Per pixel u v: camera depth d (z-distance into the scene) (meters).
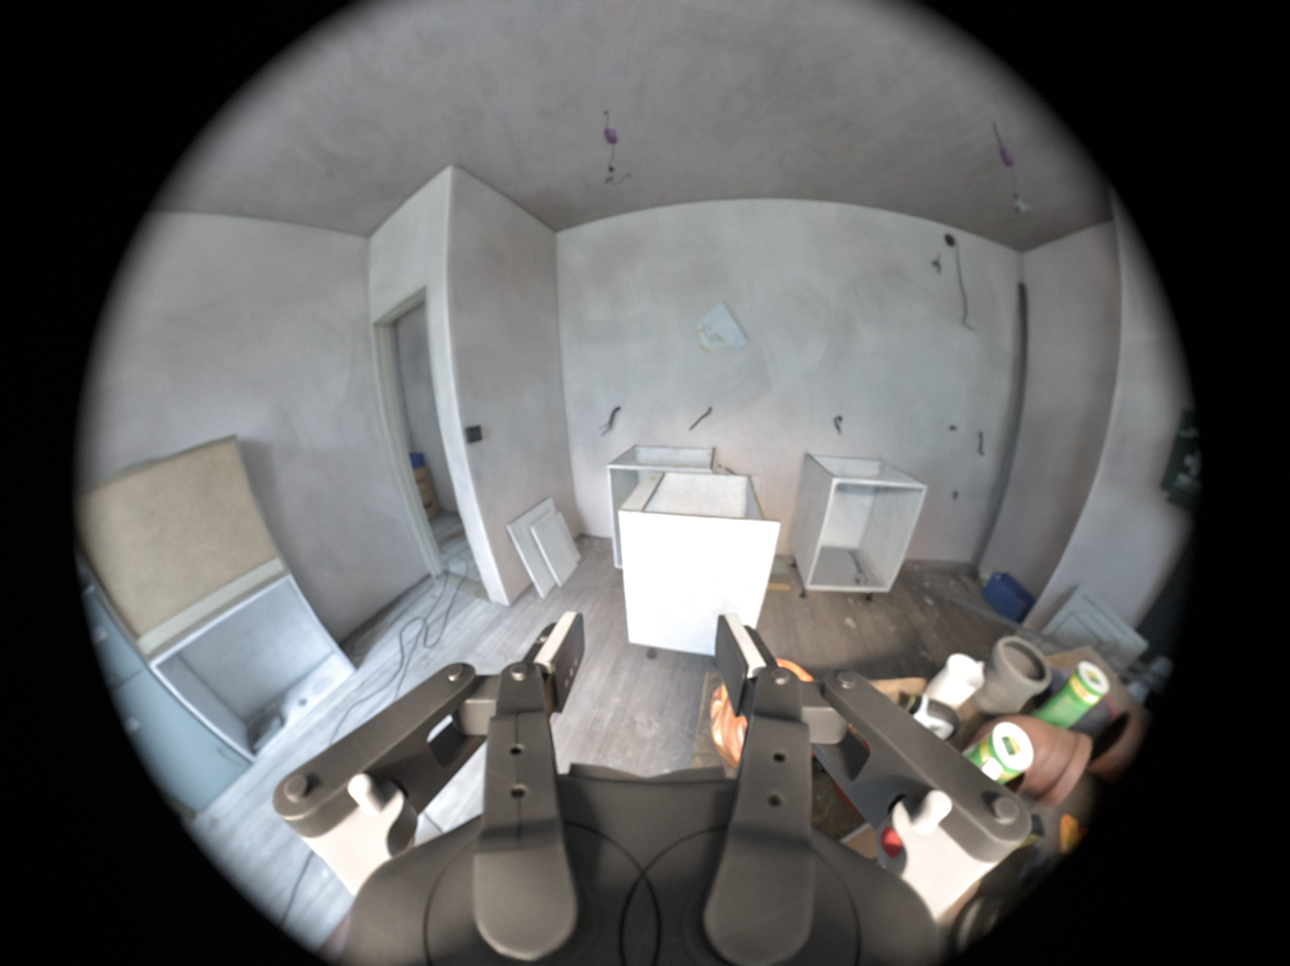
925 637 1.032
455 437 1.241
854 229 1.048
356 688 0.869
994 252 0.646
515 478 1.648
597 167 0.950
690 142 0.765
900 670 0.917
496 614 1.576
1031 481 0.862
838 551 1.733
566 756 0.806
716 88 0.433
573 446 2.238
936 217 0.735
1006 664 0.193
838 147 0.584
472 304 1.125
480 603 1.661
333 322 0.964
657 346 1.763
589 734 0.905
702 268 1.476
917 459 1.428
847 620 1.321
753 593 0.952
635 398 1.944
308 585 0.962
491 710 0.056
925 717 0.232
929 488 1.448
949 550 1.502
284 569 0.689
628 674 1.200
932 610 1.186
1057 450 0.637
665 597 1.069
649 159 0.903
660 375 1.832
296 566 0.904
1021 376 0.863
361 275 1.024
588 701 1.058
